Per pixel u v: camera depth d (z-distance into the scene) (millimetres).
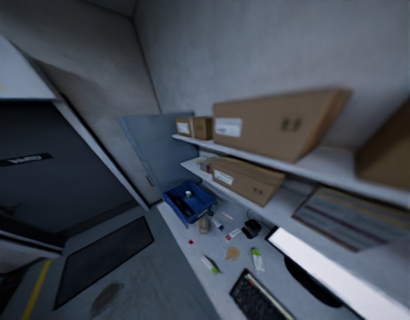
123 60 966
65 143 1083
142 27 848
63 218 1363
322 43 300
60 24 723
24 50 691
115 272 1154
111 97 1026
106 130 1113
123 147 1276
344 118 332
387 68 253
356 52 271
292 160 283
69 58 800
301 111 227
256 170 481
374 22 240
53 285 1091
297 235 372
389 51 243
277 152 304
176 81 848
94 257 1286
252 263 621
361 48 264
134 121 649
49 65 765
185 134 690
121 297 992
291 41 338
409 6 211
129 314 904
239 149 409
